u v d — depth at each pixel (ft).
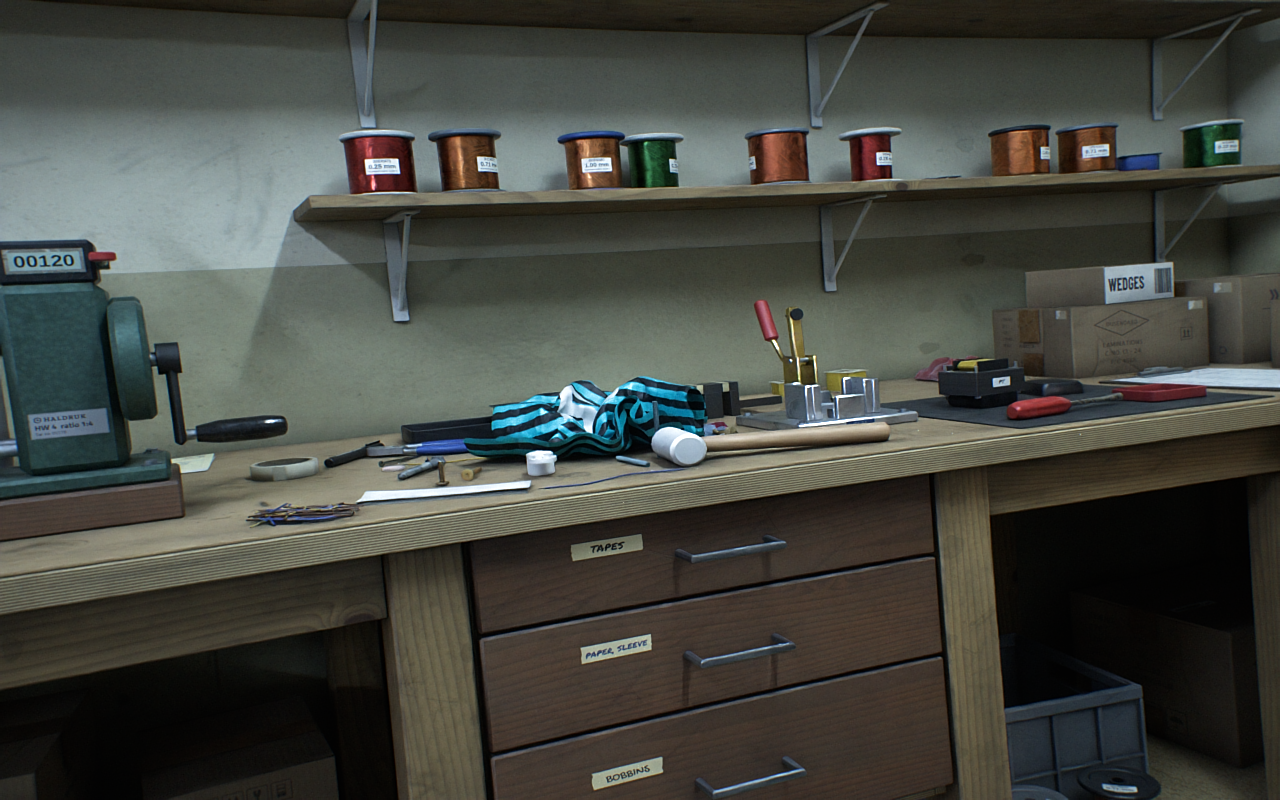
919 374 6.382
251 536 3.087
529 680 3.511
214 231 5.116
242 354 5.193
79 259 3.408
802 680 3.901
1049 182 6.120
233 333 5.173
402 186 4.953
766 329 5.032
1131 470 4.488
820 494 3.883
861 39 6.365
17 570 2.879
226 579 3.192
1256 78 7.246
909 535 4.039
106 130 4.932
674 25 5.769
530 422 4.297
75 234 4.910
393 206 4.772
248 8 5.022
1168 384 4.923
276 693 5.354
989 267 6.818
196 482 4.226
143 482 3.456
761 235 6.202
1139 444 4.495
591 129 5.778
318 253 5.294
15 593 2.867
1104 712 5.364
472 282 5.586
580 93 5.743
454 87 5.493
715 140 6.055
